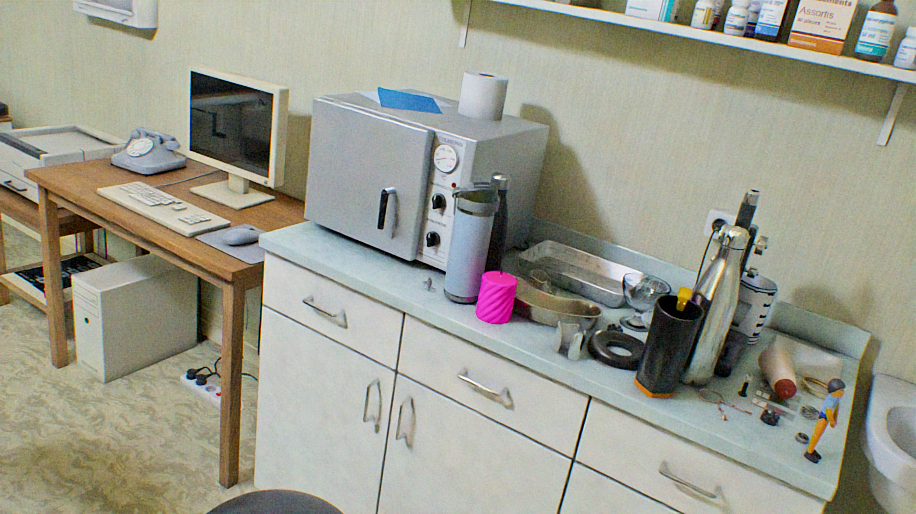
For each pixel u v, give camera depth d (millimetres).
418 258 1619
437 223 1565
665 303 1257
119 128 2863
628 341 1418
